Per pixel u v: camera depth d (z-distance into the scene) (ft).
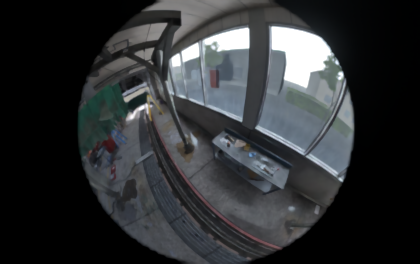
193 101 9.901
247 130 6.121
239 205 4.709
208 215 4.146
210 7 1.334
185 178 6.370
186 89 10.050
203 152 9.086
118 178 4.942
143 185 5.447
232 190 5.801
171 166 7.548
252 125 5.525
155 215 3.447
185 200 4.895
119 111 2.221
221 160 7.375
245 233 2.547
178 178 6.596
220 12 1.790
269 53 2.482
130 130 12.906
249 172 6.204
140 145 9.766
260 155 5.176
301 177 3.665
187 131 11.952
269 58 2.646
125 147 9.178
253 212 4.029
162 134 11.623
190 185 5.890
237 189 5.824
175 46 6.565
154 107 21.137
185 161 8.193
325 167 1.988
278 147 4.655
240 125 6.400
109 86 1.370
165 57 2.833
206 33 3.670
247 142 6.027
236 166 6.797
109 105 1.671
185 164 7.914
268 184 5.083
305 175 3.347
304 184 3.472
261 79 3.552
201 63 5.834
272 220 3.003
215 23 2.786
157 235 1.899
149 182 5.874
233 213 4.233
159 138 10.814
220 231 3.046
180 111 15.637
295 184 4.246
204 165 7.846
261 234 2.277
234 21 2.185
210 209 4.549
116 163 6.495
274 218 3.085
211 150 9.265
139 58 2.631
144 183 5.648
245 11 1.389
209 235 2.803
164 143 9.758
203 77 6.720
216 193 5.684
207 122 9.925
